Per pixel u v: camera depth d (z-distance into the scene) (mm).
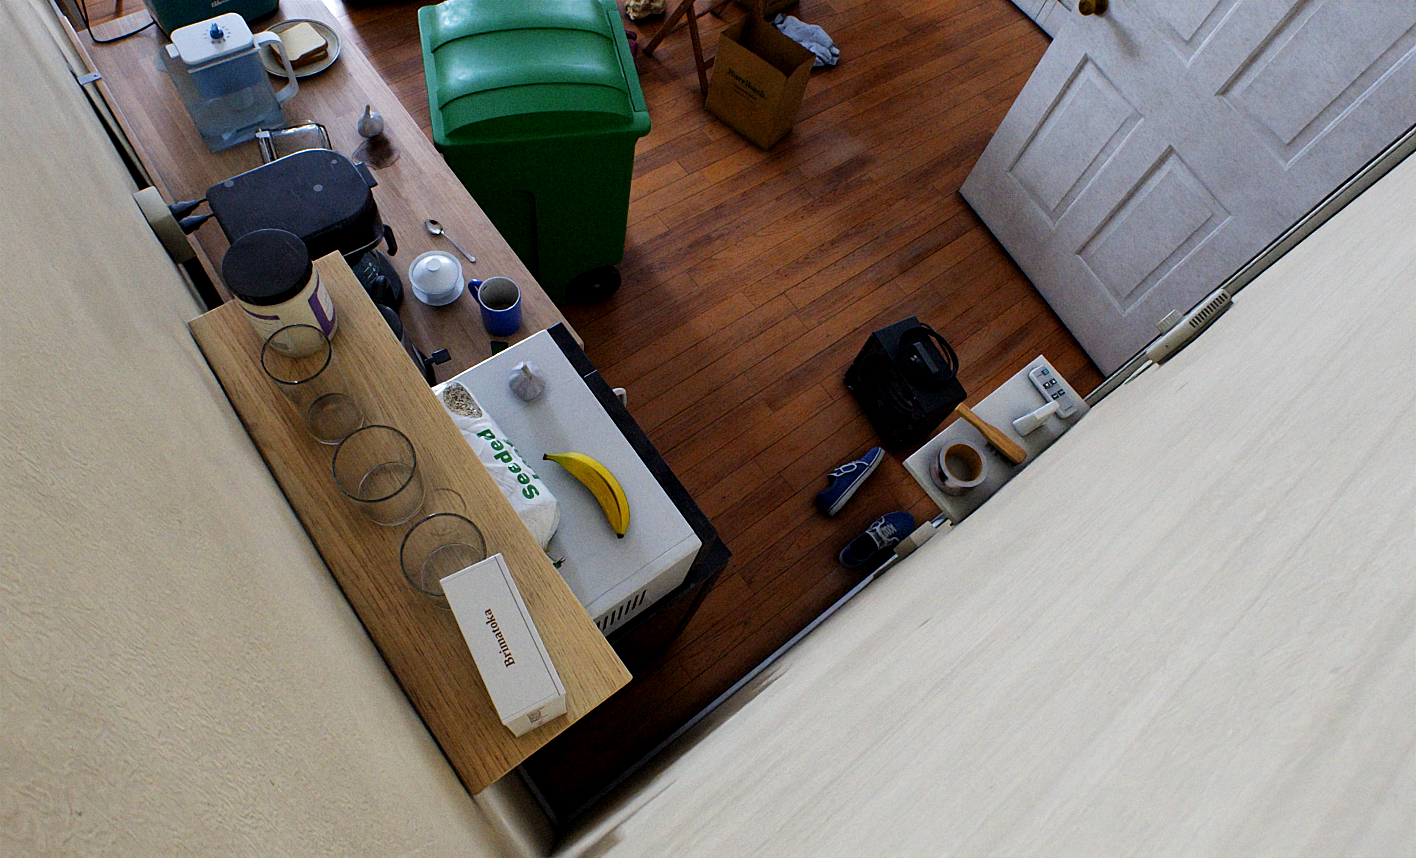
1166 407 562
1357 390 216
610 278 2571
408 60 2940
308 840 255
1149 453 422
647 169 2912
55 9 2640
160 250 1163
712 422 2541
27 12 1331
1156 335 2607
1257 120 2046
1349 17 1762
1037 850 120
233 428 753
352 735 425
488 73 1902
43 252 398
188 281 1368
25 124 584
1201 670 135
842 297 2825
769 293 2778
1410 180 680
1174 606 175
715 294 2738
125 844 153
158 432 418
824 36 3249
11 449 215
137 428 377
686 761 955
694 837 377
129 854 152
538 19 1997
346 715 443
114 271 598
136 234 943
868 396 2625
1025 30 3654
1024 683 210
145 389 452
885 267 2914
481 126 1868
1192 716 122
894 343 2416
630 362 2578
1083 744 144
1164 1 2117
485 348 1555
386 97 1765
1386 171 1053
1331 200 1129
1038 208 2821
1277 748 97
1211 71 2090
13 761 135
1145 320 2621
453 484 869
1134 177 2432
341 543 822
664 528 1222
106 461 296
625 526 1188
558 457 1206
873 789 225
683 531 1225
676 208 2860
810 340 2729
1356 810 77
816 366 2691
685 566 1294
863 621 953
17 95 632
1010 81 3478
